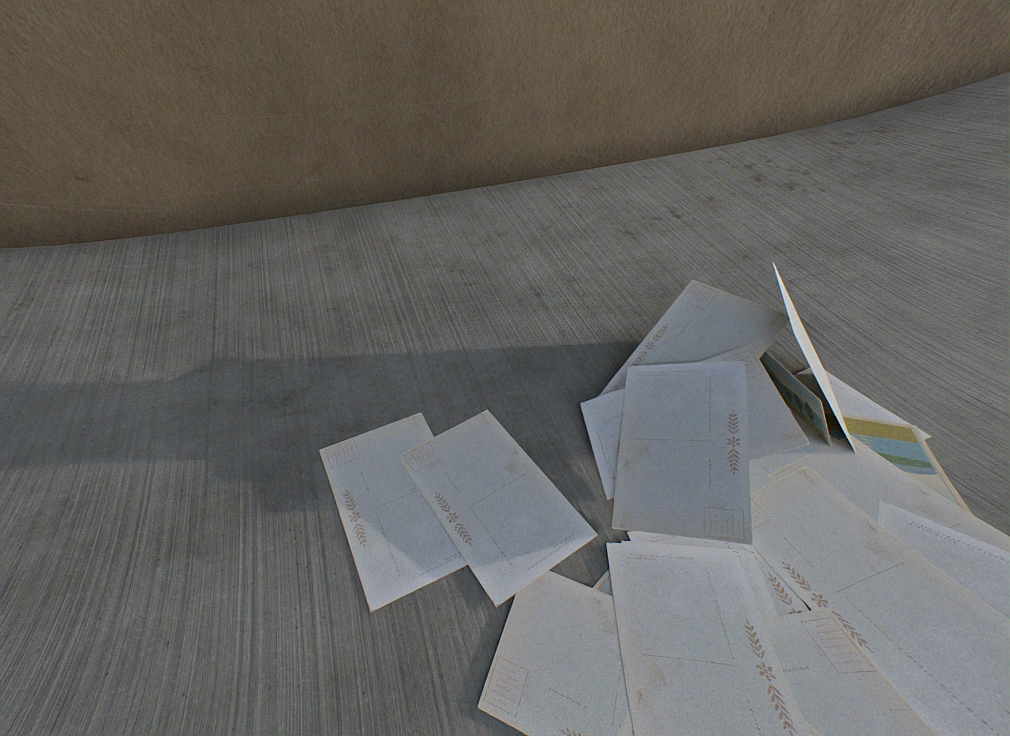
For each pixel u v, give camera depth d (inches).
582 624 13.47
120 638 13.66
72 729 12.67
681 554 14.73
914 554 15.00
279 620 13.72
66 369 20.10
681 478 15.23
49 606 14.33
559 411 18.45
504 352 20.57
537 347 20.76
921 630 13.80
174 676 13.03
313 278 24.08
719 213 27.80
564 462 16.96
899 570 14.68
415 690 12.60
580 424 18.04
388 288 23.54
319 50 23.47
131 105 22.98
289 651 13.22
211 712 12.52
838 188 29.27
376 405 18.70
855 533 15.29
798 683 12.81
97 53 21.82
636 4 26.33
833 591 14.19
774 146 33.20
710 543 14.99
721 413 15.76
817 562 14.68
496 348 20.74
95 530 15.61
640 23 26.96
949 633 13.84
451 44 24.86
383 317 22.12
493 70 26.17
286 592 14.19
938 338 20.94
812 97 33.24
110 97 22.68
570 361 20.20
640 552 14.77
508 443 17.42
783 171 30.89
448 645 13.24
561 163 30.71
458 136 27.79
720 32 28.64
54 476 16.91
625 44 27.38
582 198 29.14
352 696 12.55
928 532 15.46
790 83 32.08
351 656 13.11
